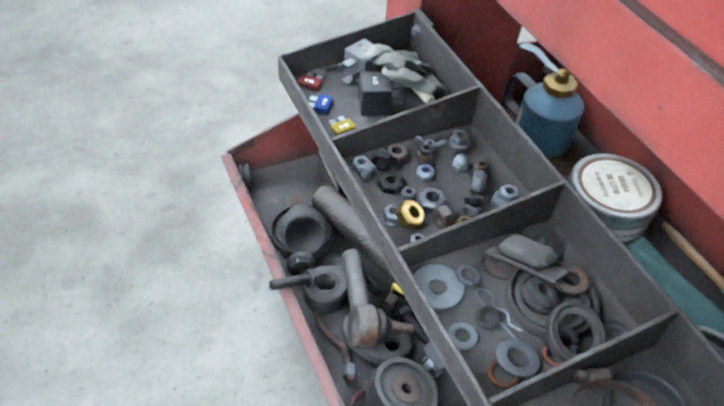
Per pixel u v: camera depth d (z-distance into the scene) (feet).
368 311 1.982
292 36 4.018
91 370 2.495
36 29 3.917
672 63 0.640
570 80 2.586
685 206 2.425
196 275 2.810
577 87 2.792
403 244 1.596
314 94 1.956
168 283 2.775
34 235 2.902
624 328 1.464
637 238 2.458
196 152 3.304
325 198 2.333
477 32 2.230
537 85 2.670
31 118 3.401
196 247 2.909
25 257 2.822
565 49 0.776
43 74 3.643
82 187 3.106
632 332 1.327
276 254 2.324
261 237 2.211
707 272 2.350
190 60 3.802
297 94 1.869
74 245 2.879
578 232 1.586
